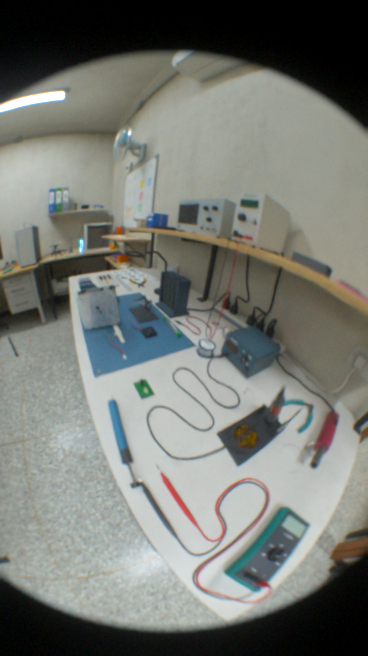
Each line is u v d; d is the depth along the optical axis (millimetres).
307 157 199
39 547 249
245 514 165
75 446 817
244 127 277
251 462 244
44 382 1141
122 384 371
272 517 149
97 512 537
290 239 401
